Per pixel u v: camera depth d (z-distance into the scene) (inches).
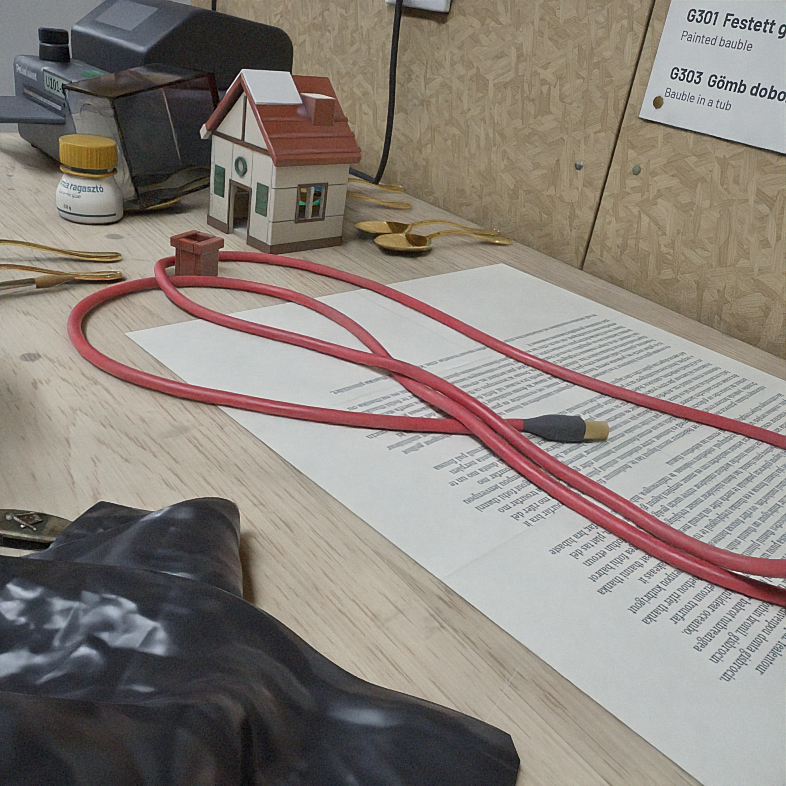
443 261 21.62
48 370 12.81
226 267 18.56
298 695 7.25
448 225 25.30
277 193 19.18
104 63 24.64
